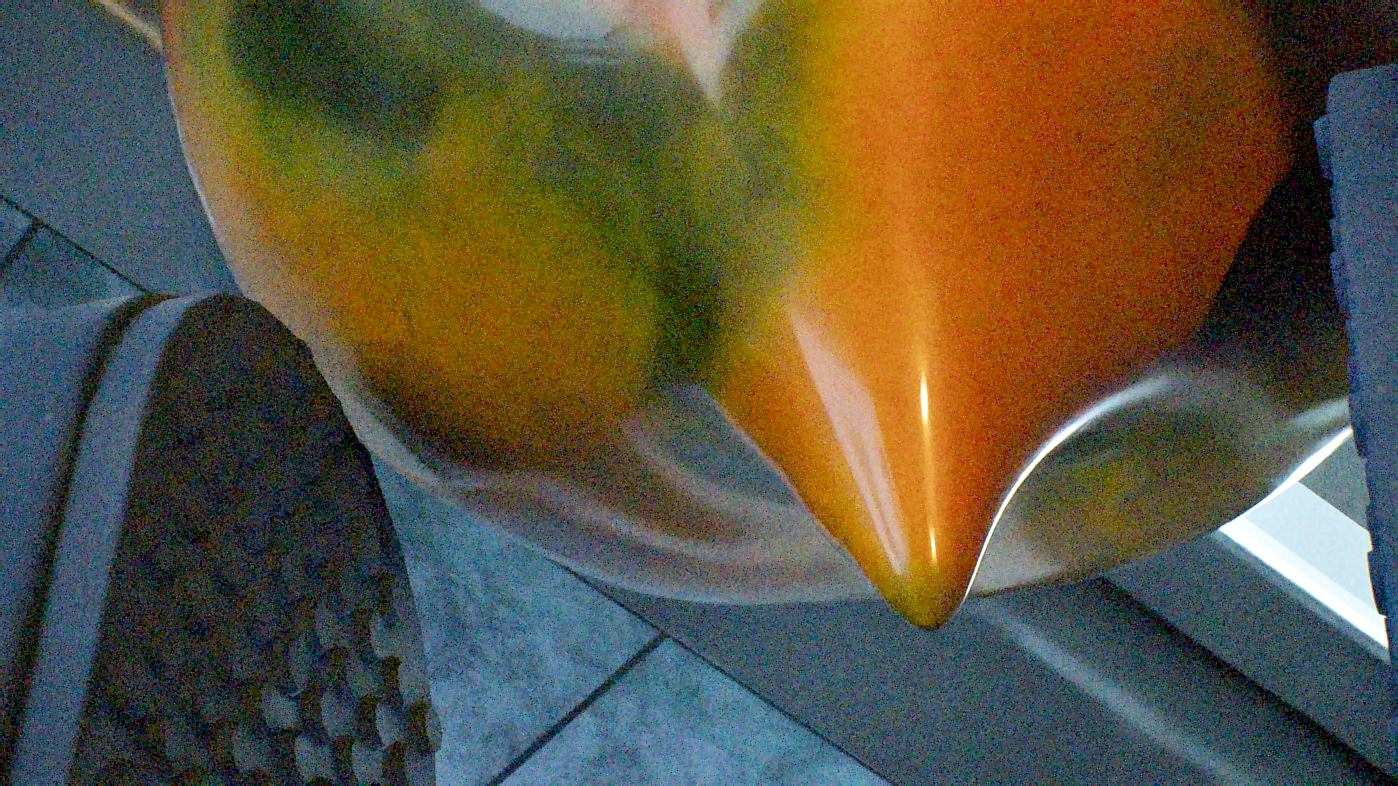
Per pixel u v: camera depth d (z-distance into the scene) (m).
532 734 1.605
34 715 0.147
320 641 0.172
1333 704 0.270
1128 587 0.266
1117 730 0.262
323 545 0.175
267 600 0.166
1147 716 0.261
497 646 1.573
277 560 0.169
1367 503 0.519
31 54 0.238
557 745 1.607
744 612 0.260
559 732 1.601
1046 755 0.264
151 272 0.248
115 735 0.149
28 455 0.157
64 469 0.156
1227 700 0.269
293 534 0.173
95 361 0.162
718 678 1.564
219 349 0.168
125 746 0.149
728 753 1.592
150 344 0.162
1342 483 0.517
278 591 0.169
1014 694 0.261
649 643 1.557
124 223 0.246
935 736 0.265
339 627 0.177
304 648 0.172
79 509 0.155
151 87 0.238
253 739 0.163
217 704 0.158
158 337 0.163
